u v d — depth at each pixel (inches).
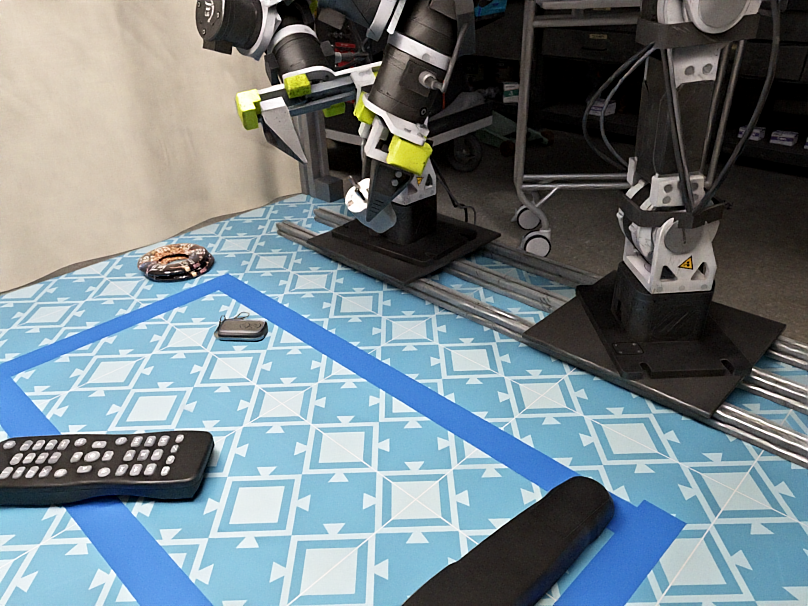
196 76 38.71
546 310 30.77
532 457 22.39
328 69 25.56
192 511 20.81
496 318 29.13
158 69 36.82
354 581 18.34
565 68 187.83
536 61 157.04
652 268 24.33
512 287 31.75
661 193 22.66
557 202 120.08
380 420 24.39
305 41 25.81
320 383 26.55
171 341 29.76
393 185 21.40
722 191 121.94
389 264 33.66
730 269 94.46
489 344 28.64
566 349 26.28
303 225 41.33
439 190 127.93
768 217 110.49
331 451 23.00
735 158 20.57
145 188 37.99
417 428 23.92
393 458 22.59
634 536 19.36
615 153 24.74
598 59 143.82
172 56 37.31
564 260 98.91
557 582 18.10
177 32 37.09
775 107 152.40
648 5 20.69
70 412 25.47
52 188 35.18
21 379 27.54
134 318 31.69
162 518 20.60
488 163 141.82
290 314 31.52
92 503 21.26
